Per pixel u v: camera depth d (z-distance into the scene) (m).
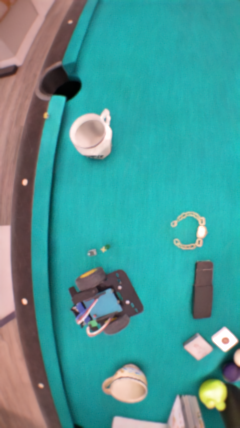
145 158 0.396
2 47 0.965
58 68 0.377
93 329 0.324
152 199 0.390
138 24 0.428
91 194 0.390
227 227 0.386
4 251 0.857
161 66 0.414
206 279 0.361
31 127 0.360
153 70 0.413
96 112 0.403
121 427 0.309
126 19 0.430
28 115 0.366
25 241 0.343
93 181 0.392
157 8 0.436
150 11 0.434
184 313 0.373
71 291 0.329
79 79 0.419
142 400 0.352
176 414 0.310
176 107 0.405
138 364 0.362
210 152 0.397
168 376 0.359
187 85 0.410
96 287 0.330
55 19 1.274
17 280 0.337
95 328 0.324
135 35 0.424
